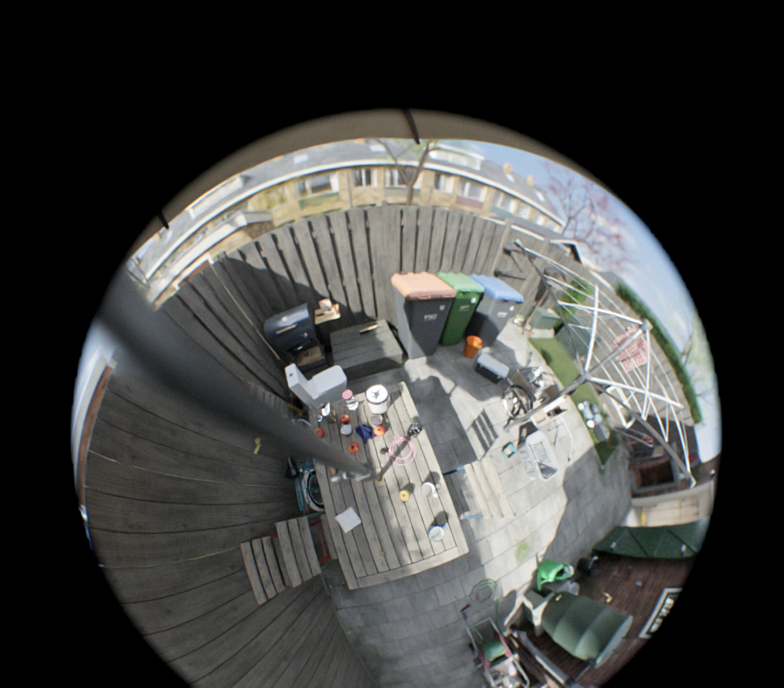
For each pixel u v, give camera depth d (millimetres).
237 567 543
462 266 1624
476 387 2070
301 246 949
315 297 1590
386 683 719
